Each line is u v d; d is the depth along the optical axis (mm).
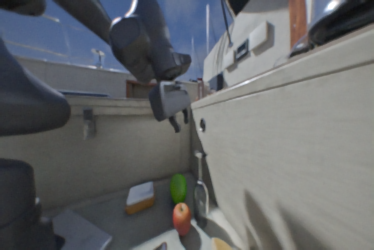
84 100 395
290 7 522
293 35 514
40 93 208
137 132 495
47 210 375
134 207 343
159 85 189
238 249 252
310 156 151
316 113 144
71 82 758
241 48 828
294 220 170
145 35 213
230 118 303
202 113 473
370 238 110
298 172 164
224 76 1055
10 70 183
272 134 198
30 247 192
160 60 226
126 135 476
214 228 299
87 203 402
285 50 571
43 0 275
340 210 128
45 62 710
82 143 413
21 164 190
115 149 461
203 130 461
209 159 424
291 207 173
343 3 143
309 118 150
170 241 270
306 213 156
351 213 120
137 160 501
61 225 302
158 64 230
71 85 757
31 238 195
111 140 453
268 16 648
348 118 120
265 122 209
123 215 346
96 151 433
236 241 268
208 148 429
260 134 220
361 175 114
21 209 183
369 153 109
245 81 262
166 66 228
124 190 472
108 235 273
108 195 443
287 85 177
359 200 115
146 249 254
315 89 144
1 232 160
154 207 375
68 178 401
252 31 752
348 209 122
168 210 362
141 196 396
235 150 288
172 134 570
